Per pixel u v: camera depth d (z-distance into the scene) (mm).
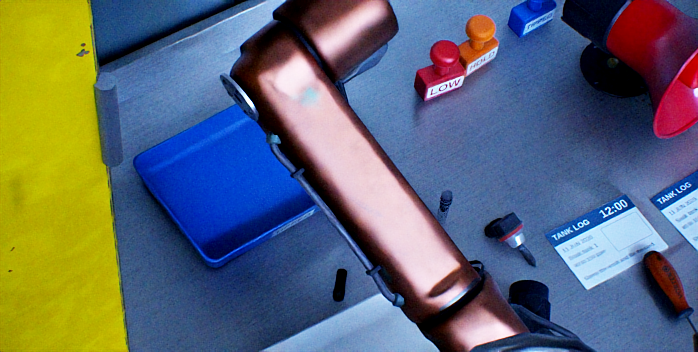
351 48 1124
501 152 1540
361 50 1132
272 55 1112
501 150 1541
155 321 1399
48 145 742
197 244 1444
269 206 1477
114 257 871
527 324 1354
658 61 1485
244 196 1482
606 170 1537
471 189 1511
